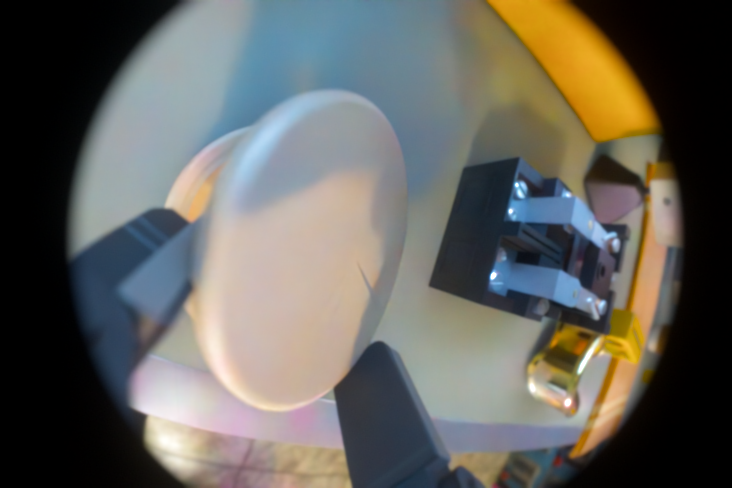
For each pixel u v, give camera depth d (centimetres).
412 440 5.3
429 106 11.5
